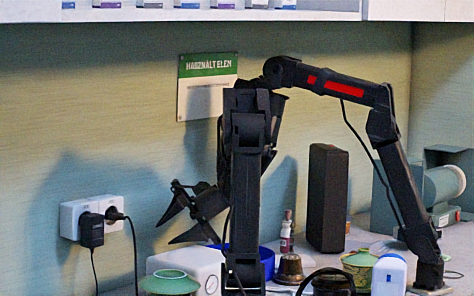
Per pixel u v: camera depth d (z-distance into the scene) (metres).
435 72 2.933
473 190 2.822
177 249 2.023
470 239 2.536
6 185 1.766
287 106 2.465
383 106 2.007
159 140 2.093
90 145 1.929
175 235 2.172
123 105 1.992
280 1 2.084
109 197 1.945
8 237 1.783
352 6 2.132
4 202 1.766
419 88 2.973
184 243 2.201
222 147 1.983
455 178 2.710
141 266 2.092
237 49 2.274
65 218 1.873
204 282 1.898
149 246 2.106
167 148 2.117
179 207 2.003
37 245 1.844
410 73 2.986
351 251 2.305
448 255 2.333
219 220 2.295
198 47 2.160
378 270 1.917
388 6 2.190
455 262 2.307
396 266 1.911
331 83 2.049
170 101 2.107
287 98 2.100
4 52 1.726
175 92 2.116
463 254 2.382
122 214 1.935
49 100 1.828
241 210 1.759
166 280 1.797
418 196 2.041
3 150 1.751
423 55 2.952
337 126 2.671
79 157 1.909
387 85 2.081
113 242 2.014
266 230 2.455
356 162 2.778
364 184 2.831
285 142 2.477
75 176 1.906
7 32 1.725
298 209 2.563
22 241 1.812
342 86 2.043
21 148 1.785
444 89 2.920
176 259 1.947
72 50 1.860
